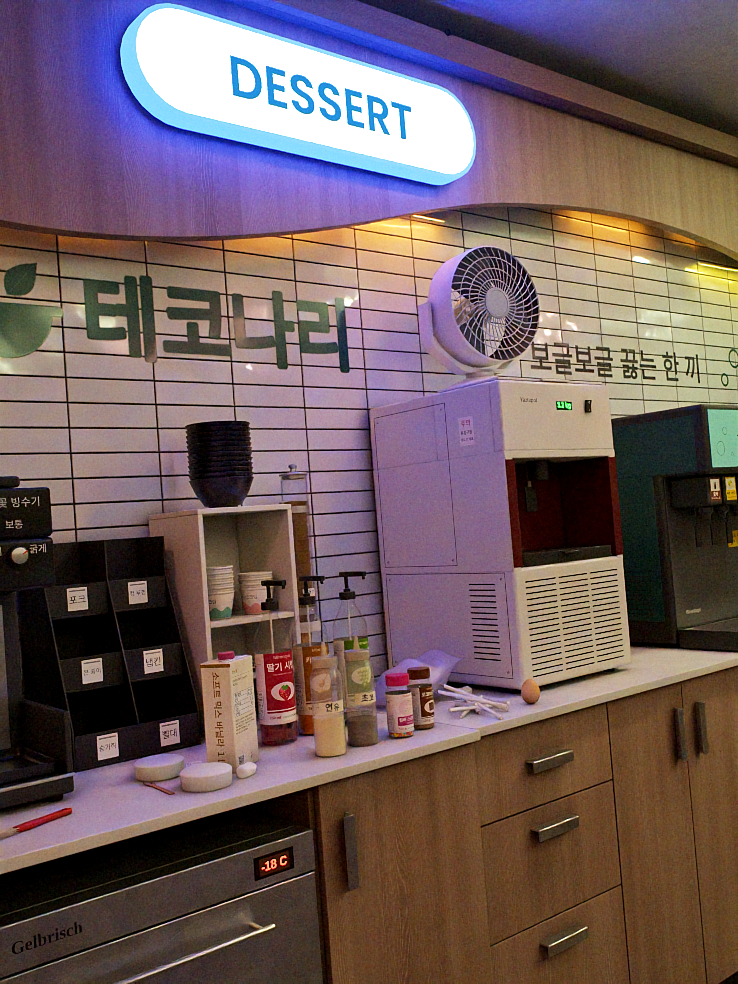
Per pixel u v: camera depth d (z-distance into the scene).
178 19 2.143
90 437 2.162
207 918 1.541
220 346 2.389
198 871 1.538
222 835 1.683
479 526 2.319
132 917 1.464
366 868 1.739
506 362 2.764
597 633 2.406
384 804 1.775
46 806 1.588
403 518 2.540
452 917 1.858
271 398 2.474
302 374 2.544
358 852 1.730
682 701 2.413
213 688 1.728
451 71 2.758
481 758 1.965
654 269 3.581
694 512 2.884
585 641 2.375
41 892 1.469
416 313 2.813
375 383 2.695
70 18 2.058
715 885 2.440
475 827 1.913
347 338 2.645
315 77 2.374
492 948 1.944
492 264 2.747
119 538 2.187
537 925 2.030
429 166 2.596
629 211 3.272
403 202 2.623
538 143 2.999
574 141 3.113
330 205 2.464
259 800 1.588
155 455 2.259
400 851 1.790
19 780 1.584
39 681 1.941
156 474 2.256
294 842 1.654
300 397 2.531
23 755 1.757
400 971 1.769
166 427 2.283
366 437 2.660
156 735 1.918
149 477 2.246
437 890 1.839
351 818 1.694
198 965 1.526
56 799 1.615
